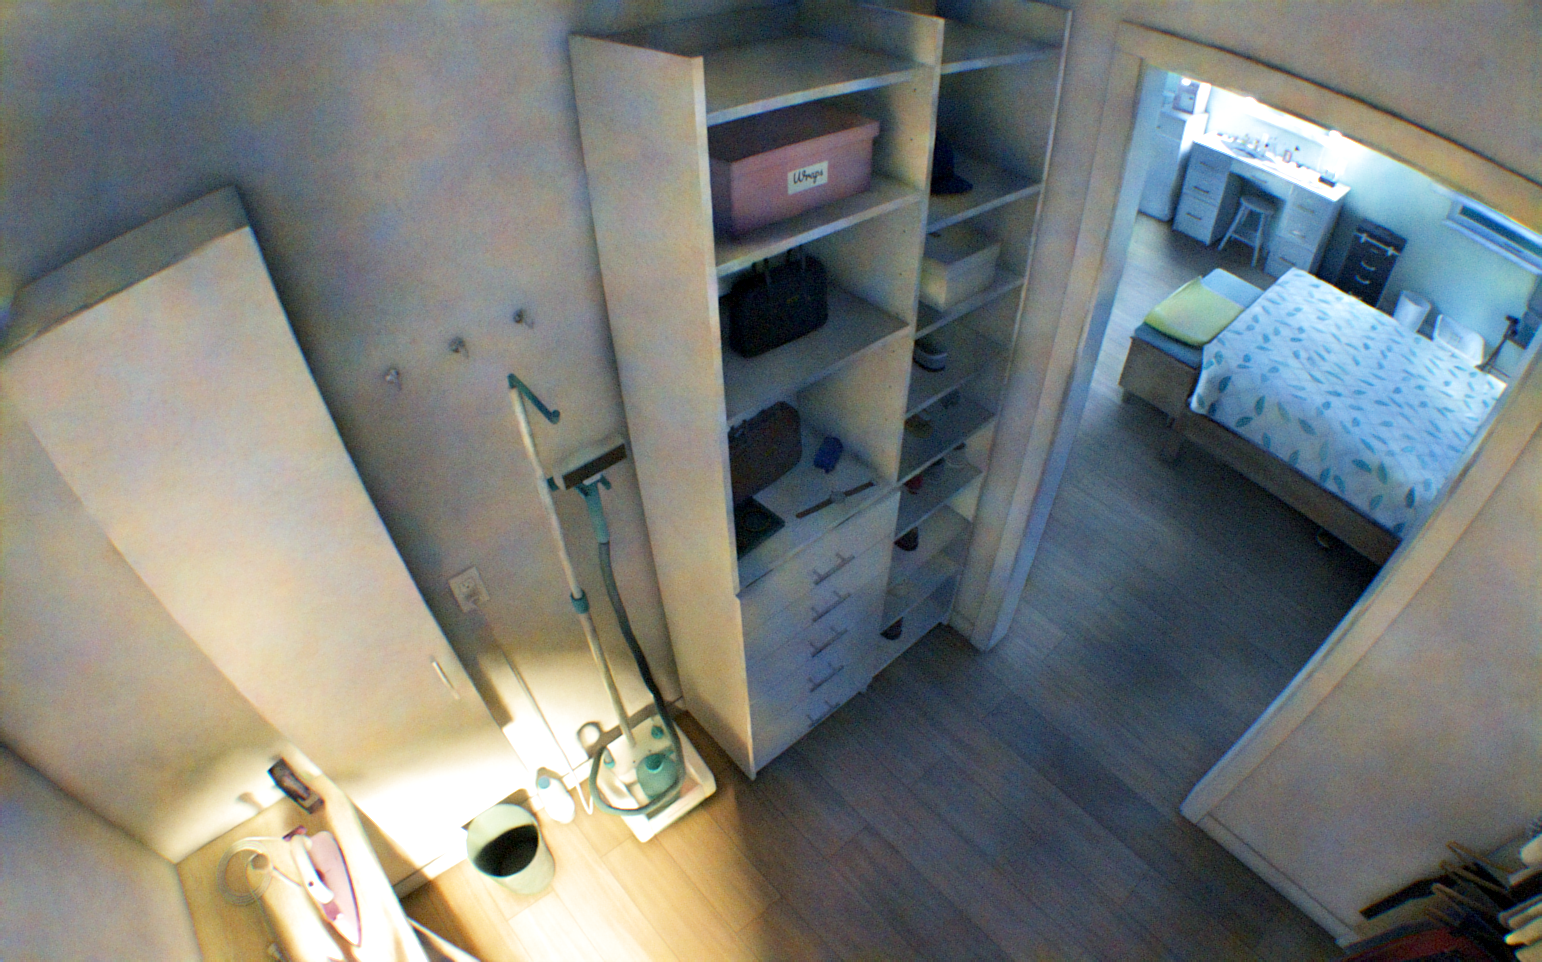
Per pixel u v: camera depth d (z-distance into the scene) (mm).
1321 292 3523
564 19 1056
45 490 841
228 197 811
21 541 838
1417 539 1238
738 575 1667
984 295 1691
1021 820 2223
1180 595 2842
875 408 1775
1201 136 4904
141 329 680
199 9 691
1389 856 1550
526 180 1185
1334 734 1591
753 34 1293
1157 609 2797
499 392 1390
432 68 966
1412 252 4242
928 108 1223
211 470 830
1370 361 3045
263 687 1049
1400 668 1370
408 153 1019
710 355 1217
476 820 1981
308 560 1007
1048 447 1991
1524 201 814
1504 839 1231
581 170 1245
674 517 1709
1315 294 3500
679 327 1255
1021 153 1588
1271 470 2967
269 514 924
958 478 2209
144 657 1093
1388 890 1582
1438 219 3968
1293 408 2758
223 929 1246
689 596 1902
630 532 1871
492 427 1422
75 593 944
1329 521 2817
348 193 988
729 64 1160
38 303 651
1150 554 3003
